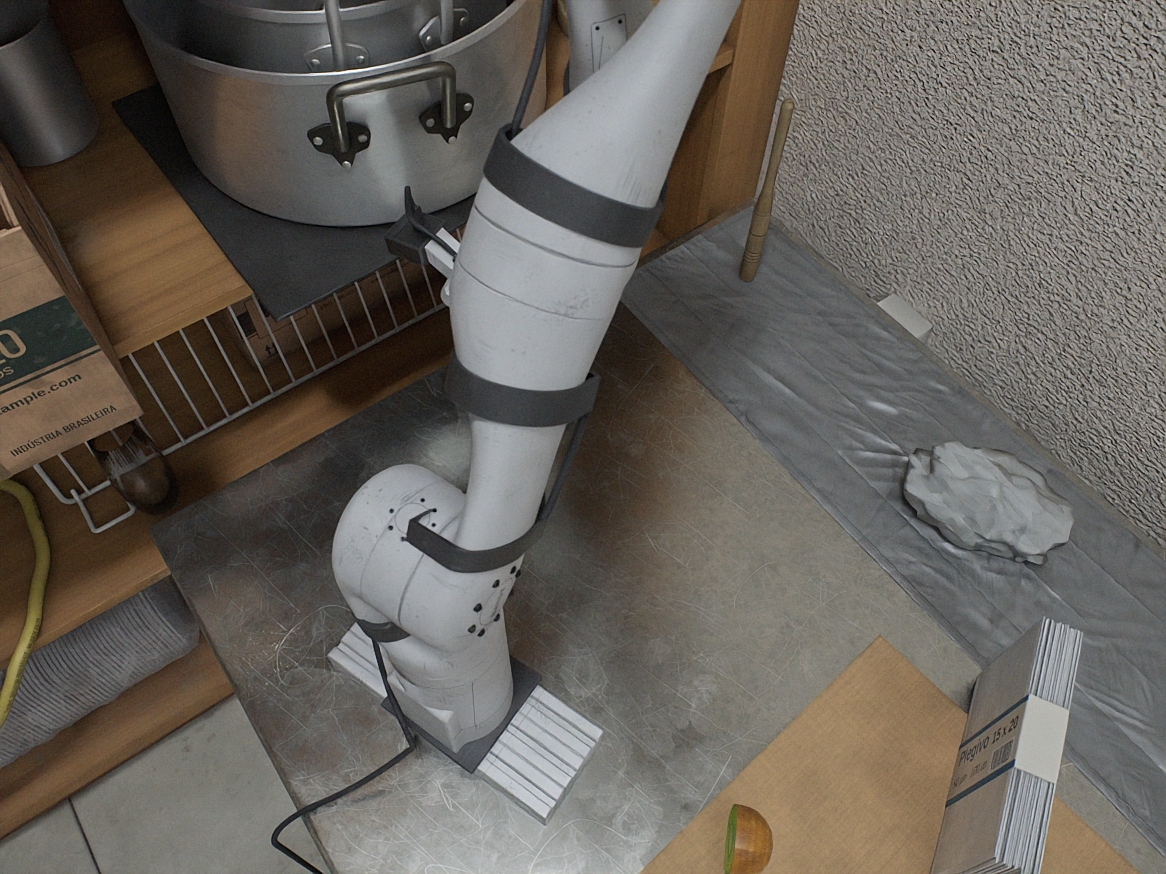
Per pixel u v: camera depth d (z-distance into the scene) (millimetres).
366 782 805
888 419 1044
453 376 516
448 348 1363
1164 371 979
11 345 714
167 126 1048
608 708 870
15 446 787
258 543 962
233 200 984
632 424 1041
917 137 1095
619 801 826
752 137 1285
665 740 855
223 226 964
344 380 1332
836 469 1009
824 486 998
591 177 453
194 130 920
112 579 1166
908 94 1075
